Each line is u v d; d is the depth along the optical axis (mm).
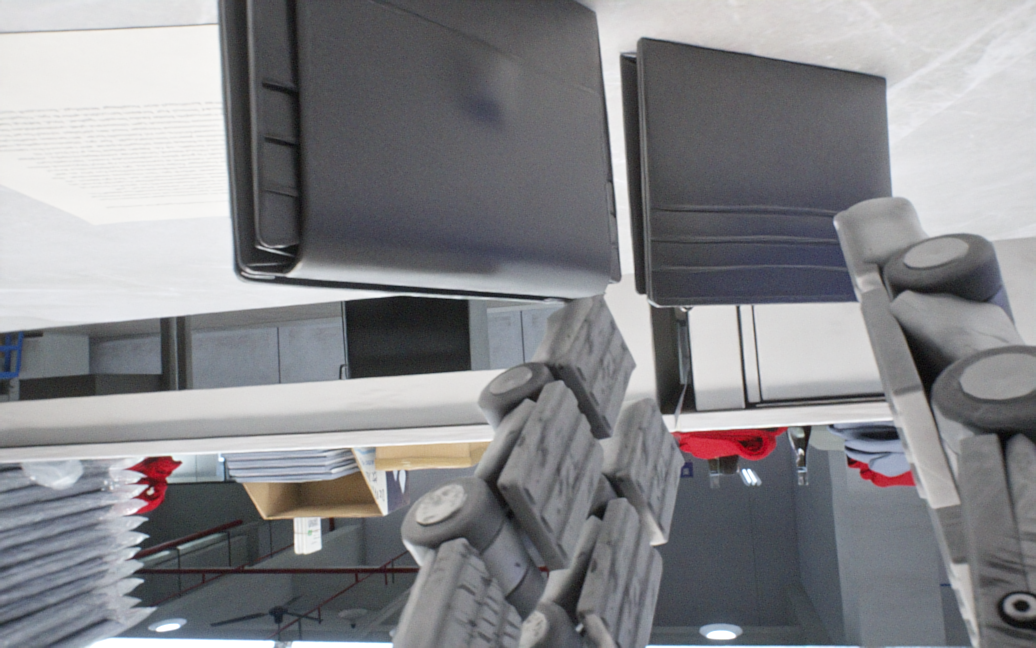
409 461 1436
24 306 699
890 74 267
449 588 97
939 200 488
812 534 9644
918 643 5672
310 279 139
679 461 173
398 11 146
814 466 9055
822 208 250
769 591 11201
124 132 274
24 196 348
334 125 131
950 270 103
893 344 97
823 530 8747
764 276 239
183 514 18541
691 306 227
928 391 101
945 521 104
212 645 3387
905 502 5765
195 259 526
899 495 5778
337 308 7220
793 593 10647
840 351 770
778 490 11282
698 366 799
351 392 882
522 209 167
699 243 229
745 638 9237
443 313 3425
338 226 130
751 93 241
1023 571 61
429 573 101
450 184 151
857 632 5906
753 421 766
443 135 151
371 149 137
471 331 3414
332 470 1399
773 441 1774
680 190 226
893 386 89
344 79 134
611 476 151
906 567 5729
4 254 469
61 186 334
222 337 8276
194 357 8333
